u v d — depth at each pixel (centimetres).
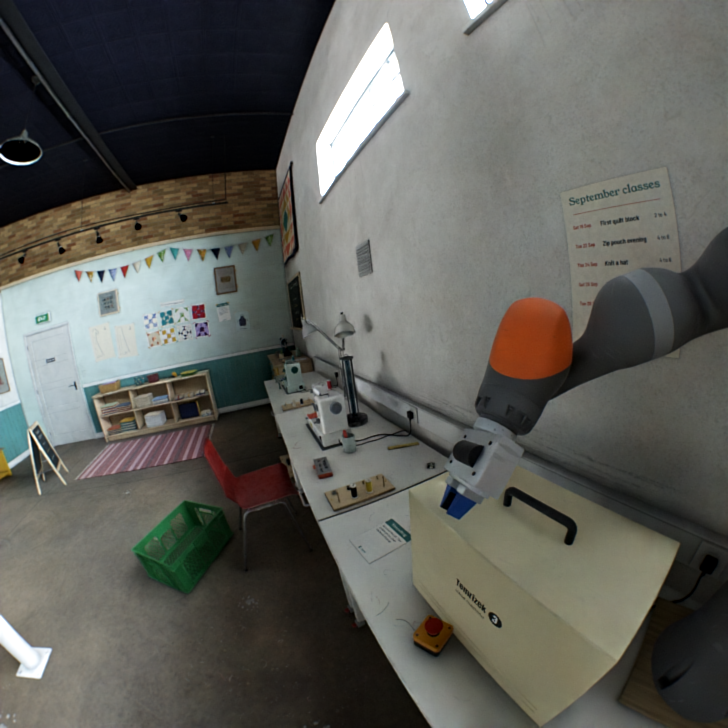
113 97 148.7
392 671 78.9
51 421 317.8
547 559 30.8
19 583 76.6
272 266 459.8
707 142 20.9
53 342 310.2
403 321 149.3
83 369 341.4
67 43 65.2
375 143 133.8
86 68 98.8
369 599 58.7
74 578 102.5
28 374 288.8
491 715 25.1
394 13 81.3
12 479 199.6
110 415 344.8
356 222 177.5
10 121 89.3
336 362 276.6
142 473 256.7
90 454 298.9
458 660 38.6
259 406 476.7
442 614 48.8
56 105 113.7
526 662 25.5
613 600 20.3
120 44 96.3
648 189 36.7
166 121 222.6
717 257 19.5
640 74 25.5
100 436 363.0
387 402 176.8
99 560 125.5
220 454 304.2
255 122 283.0
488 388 37.6
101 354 354.4
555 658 20.8
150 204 353.0
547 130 53.6
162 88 169.8
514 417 34.2
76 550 127.4
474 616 37.9
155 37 107.4
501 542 36.7
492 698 28.4
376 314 177.3
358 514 94.1
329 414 147.3
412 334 143.7
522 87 53.4
